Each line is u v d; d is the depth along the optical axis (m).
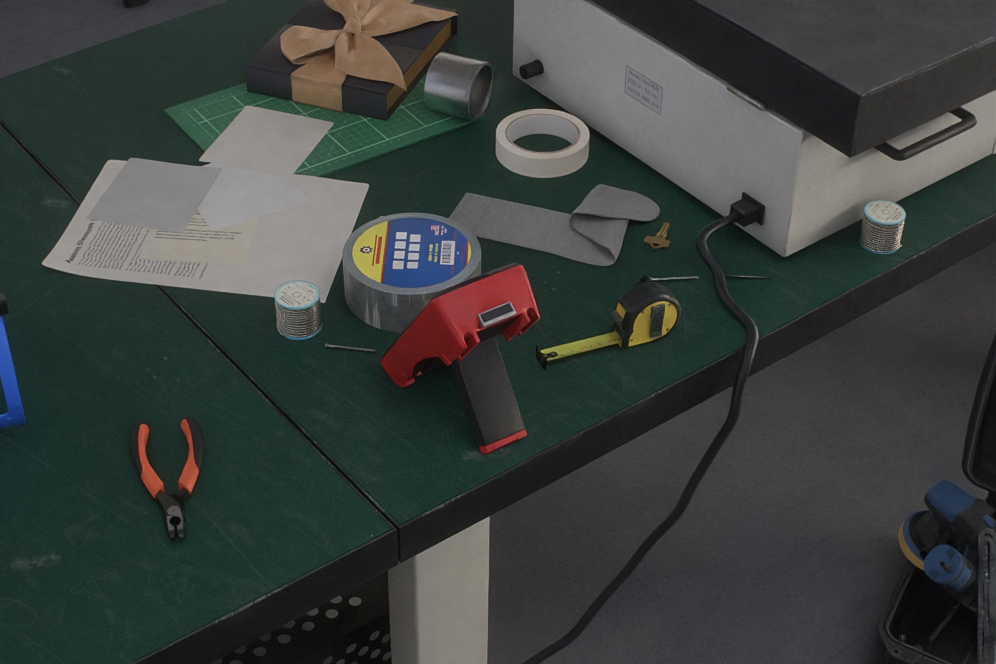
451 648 1.912
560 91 1.930
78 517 1.437
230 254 1.730
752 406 2.765
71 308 1.659
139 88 1.984
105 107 1.951
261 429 1.528
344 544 1.420
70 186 1.824
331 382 1.580
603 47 1.832
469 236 1.681
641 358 1.614
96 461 1.491
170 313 1.656
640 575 2.473
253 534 1.427
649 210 1.799
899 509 2.584
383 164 1.864
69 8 3.782
